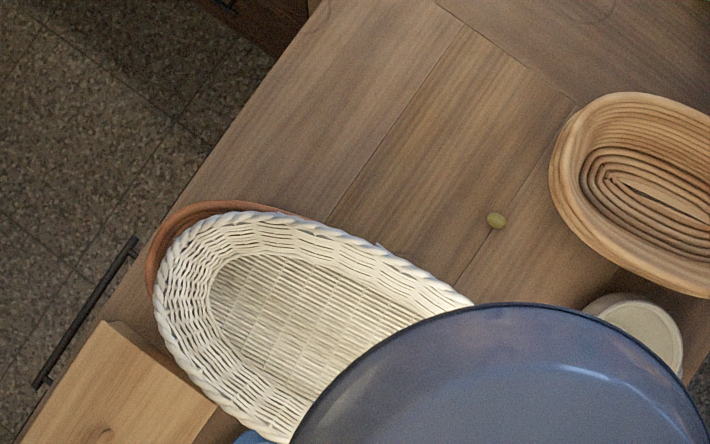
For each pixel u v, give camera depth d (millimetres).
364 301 750
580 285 1068
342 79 1085
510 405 510
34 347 2038
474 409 511
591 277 1068
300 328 751
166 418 974
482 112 1082
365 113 1082
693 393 2031
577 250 1071
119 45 2087
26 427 1055
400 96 1083
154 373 977
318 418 580
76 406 974
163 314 692
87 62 2085
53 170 2067
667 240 1011
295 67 1086
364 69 1085
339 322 749
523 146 1079
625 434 508
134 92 2080
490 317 583
